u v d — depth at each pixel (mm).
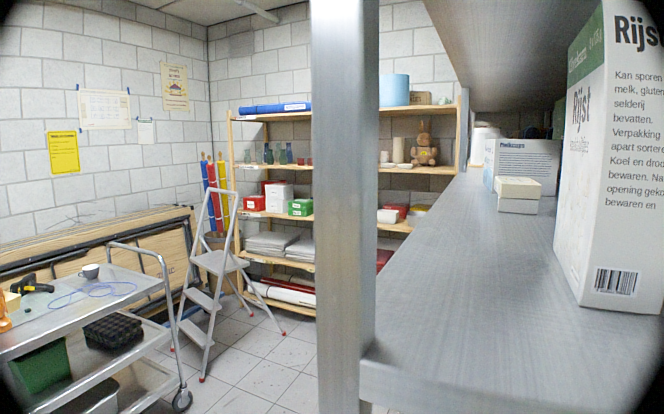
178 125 2934
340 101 161
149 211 2601
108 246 1729
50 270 1771
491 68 819
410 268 315
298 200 2498
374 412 1688
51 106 1947
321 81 164
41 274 1721
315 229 181
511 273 296
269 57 2862
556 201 635
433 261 332
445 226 464
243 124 3116
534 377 160
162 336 1535
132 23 2408
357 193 166
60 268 1826
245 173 3206
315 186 176
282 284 2819
